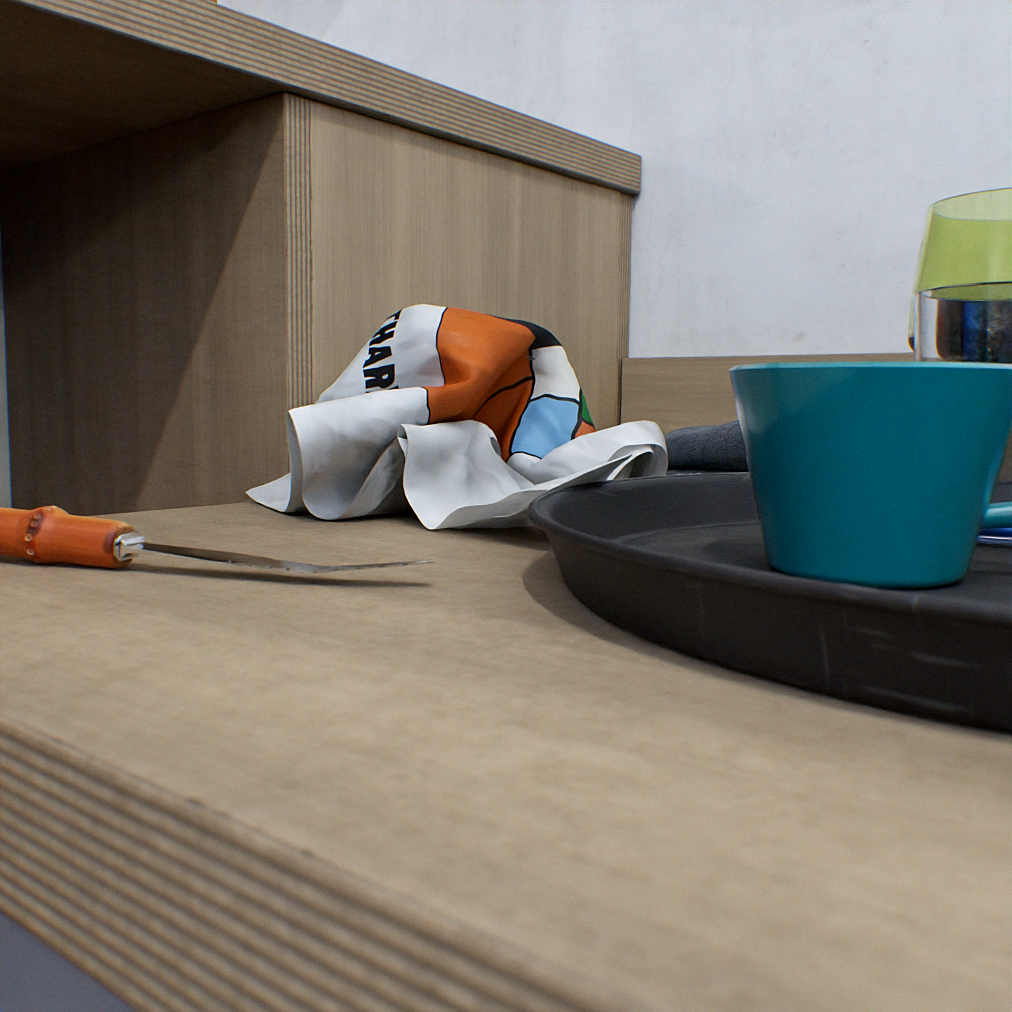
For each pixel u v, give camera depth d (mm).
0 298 765
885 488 273
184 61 498
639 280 815
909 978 100
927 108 667
